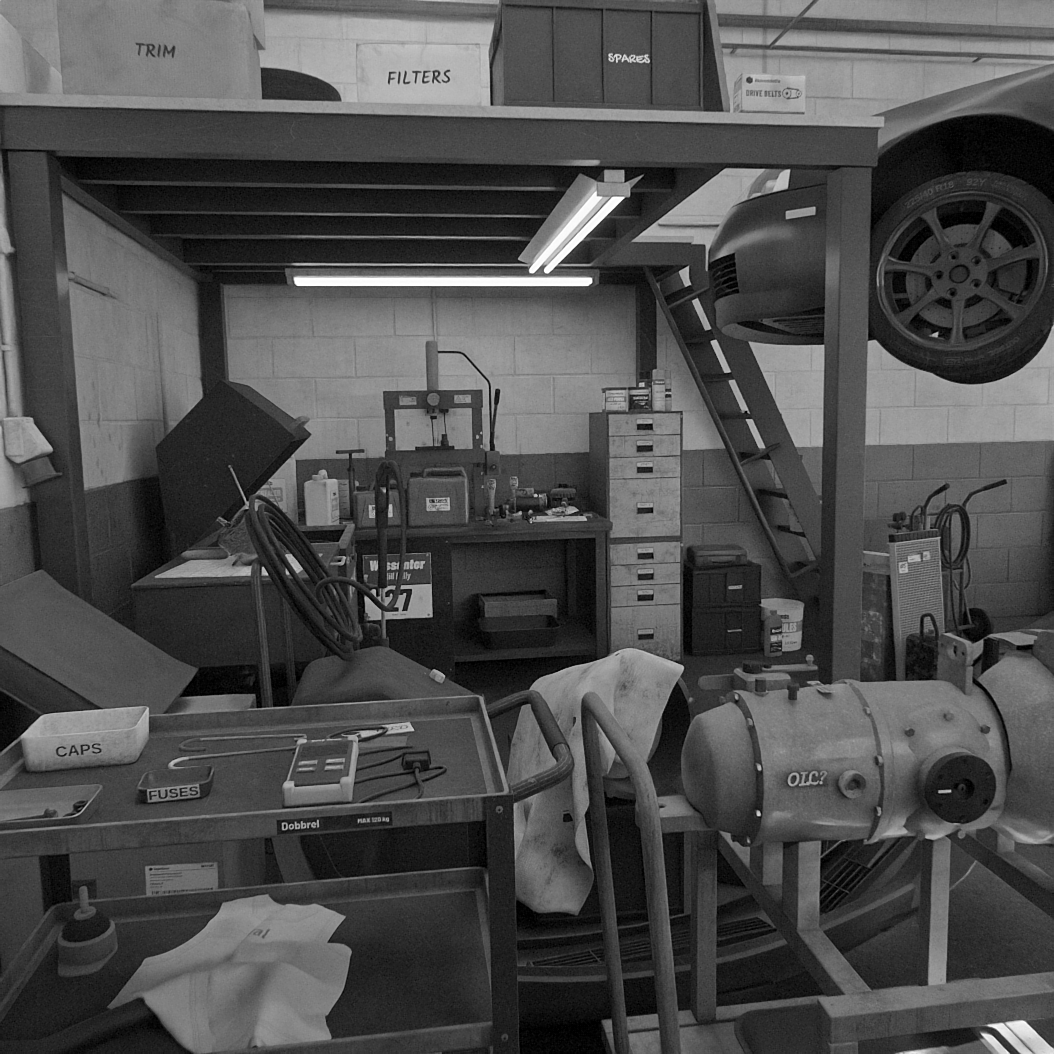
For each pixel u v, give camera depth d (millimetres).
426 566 4347
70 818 1194
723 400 5283
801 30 5218
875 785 1347
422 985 1400
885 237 2939
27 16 4657
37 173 2449
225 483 3480
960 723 1375
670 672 2412
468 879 1692
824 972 1277
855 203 2775
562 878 2363
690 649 5055
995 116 2899
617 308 5249
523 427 5249
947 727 1368
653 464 4729
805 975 2163
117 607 3328
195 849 2090
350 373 5079
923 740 1363
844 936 2019
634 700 2400
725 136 2687
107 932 1489
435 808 1214
